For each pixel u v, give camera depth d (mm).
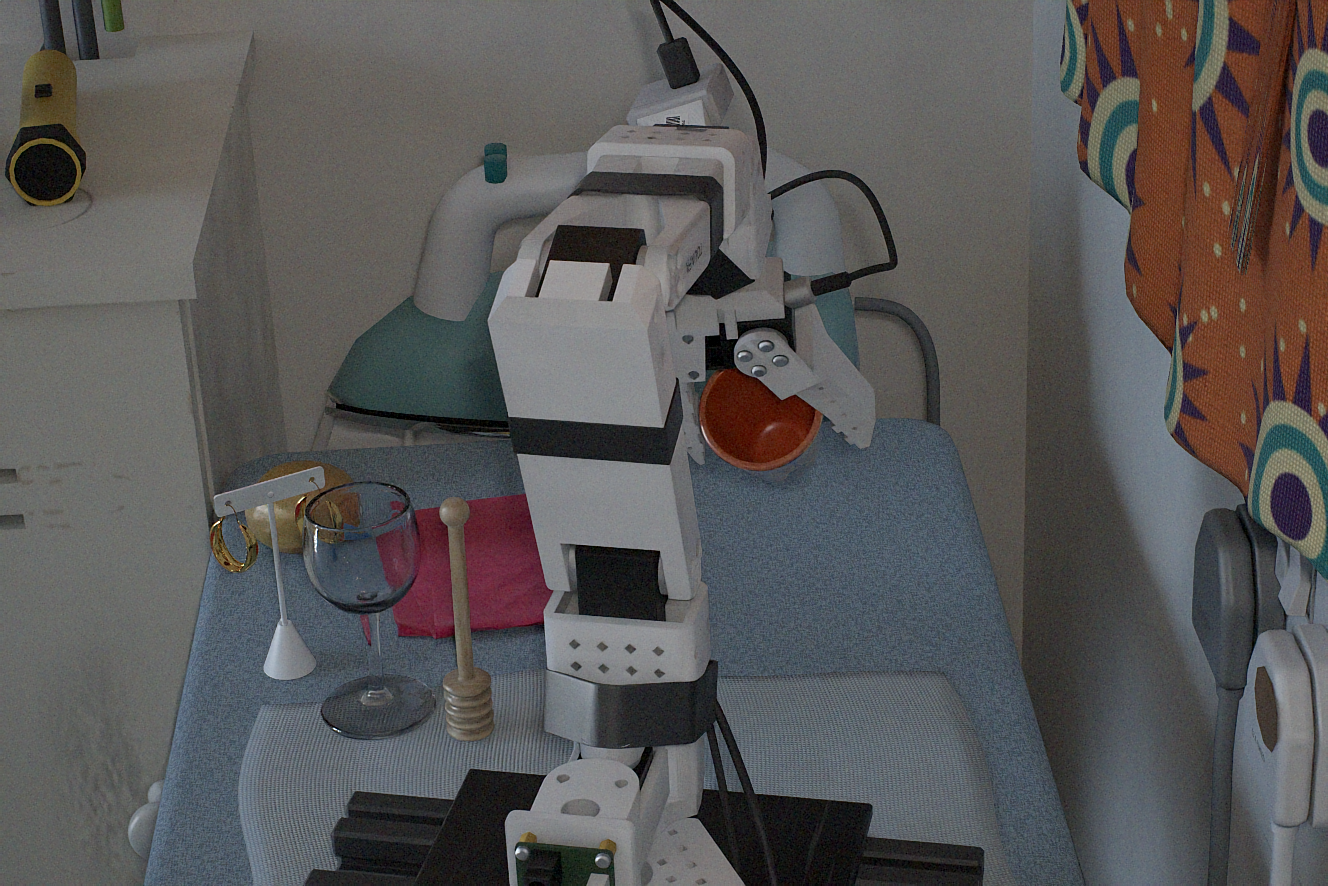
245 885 1104
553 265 899
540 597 1283
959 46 1616
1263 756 888
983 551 1317
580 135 1631
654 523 951
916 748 1167
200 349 1369
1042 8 1576
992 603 1272
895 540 1325
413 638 1265
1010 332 1700
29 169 1363
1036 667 1744
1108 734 1497
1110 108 996
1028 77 1626
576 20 1599
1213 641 953
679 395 932
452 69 1609
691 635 979
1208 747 1241
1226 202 832
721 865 1014
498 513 1357
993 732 1177
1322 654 870
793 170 1444
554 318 889
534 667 1238
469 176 1443
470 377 1469
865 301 1485
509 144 1632
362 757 1179
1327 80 730
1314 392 771
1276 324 786
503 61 1608
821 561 1310
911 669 1223
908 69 1621
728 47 1610
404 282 1668
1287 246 770
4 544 1374
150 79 1528
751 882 1029
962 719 1185
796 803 1072
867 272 1085
